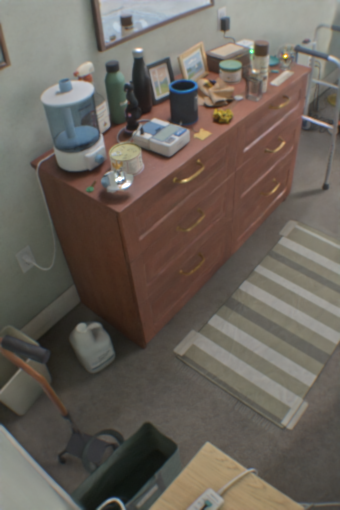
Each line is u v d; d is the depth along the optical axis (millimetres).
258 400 1677
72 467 1528
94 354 1717
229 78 1758
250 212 2097
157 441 1455
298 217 2412
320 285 2060
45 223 1691
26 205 1568
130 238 1371
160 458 1538
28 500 663
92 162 1364
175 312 1918
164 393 1735
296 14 2526
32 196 1572
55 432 1632
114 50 1547
